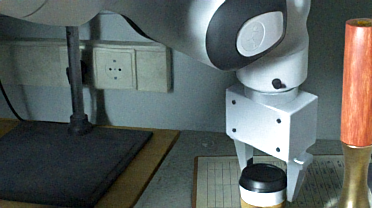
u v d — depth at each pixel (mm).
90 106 1489
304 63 893
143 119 1470
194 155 1316
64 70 1426
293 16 846
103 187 1174
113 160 1265
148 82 1405
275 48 862
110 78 1408
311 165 1254
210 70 1400
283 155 925
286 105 910
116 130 1396
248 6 780
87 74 1417
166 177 1236
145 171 1260
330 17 1312
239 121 958
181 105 1439
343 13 1304
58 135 1377
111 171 1227
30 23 1459
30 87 1508
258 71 881
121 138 1359
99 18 1420
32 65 1453
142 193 1207
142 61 1393
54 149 1317
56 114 1514
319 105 1371
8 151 1314
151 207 1139
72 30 1321
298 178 958
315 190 1167
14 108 1534
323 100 1366
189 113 1441
